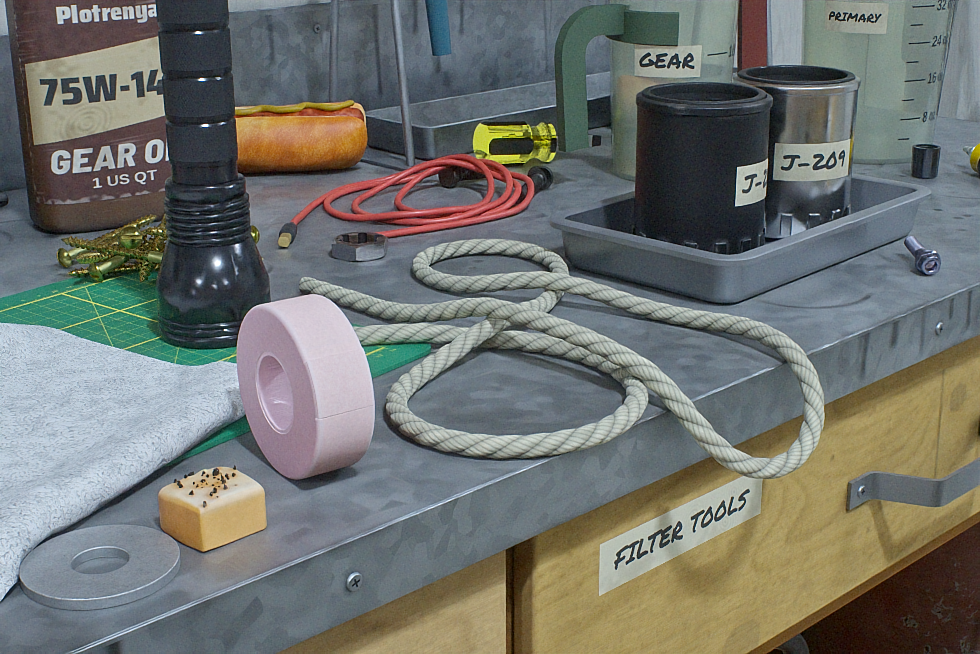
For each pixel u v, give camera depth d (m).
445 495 0.534
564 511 0.579
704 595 0.695
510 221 0.919
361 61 1.202
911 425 0.801
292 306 0.532
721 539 0.694
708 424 0.606
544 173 0.993
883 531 0.808
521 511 0.561
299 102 1.168
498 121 1.059
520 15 1.316
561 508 0.577
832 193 0.838
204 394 0.584
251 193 0.999
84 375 0.640
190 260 0.673
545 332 0.650
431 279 0.777
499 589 0.587
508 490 0.552
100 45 0.869
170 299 0.679
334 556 0.497
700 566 0.687
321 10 1.162
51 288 0.779
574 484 0.579
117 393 0.618
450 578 0.565
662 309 0.718
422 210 0.908
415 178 0.988
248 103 1.135
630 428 0.596
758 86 0.822
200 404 0.574
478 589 0.578
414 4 1.227
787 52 1.627
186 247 0.674
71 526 0.512
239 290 0.678
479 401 0.623
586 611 0.632
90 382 0.631
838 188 0.840
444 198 0.980
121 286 0.781
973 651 1.507
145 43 0.885
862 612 1.567
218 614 0.467
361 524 0.512
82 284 0.786
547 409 0.614
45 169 0.880
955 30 1.871
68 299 0.760
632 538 0.642
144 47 0.885
